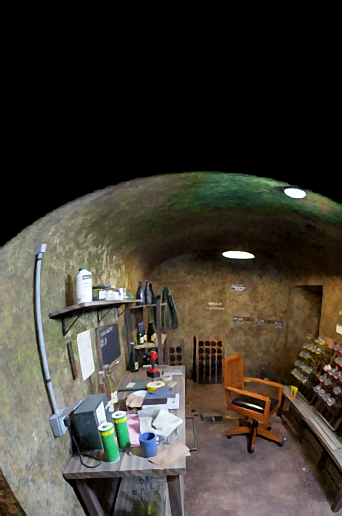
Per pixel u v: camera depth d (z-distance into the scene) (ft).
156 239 4.765
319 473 7.479
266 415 7.230
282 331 11.947
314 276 6.866
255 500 6.585
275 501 6.553
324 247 4.008
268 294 10.365
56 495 3.160
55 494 3.130
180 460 3.586
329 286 6.404
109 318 4.982
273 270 9.249
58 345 2.857
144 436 3.630
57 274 2.063
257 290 10.221
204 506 6.416
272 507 6.389
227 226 4.480
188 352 12.752
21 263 1.090
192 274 9.498
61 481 3.344
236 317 11.277
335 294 6.273
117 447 3.513
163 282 9.682
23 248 0.863
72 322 3.112
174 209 2.622
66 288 2.510
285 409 10.768
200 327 11.775
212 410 10.634
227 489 6.903
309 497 6.659
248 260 8.885
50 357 2.703
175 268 9.147
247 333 12.086
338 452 6.032
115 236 2.975
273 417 10.309
